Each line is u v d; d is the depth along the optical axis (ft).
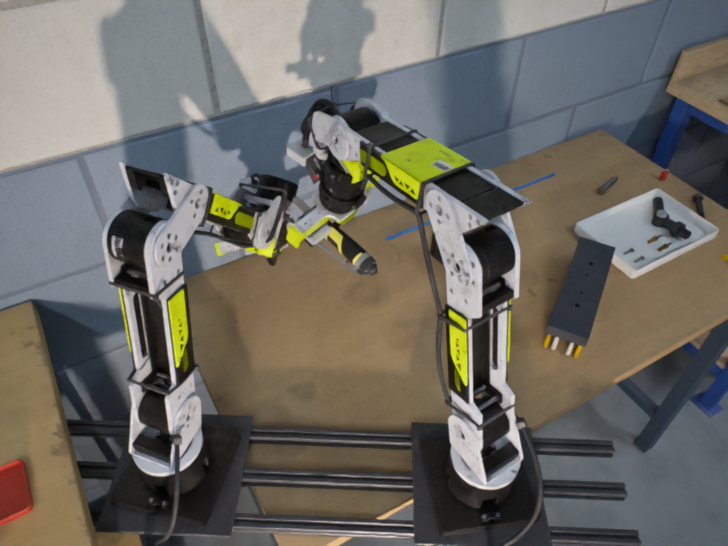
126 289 2.121
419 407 3.208
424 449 2.886
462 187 1.989
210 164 3.417
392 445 3.017
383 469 2.955
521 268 3.970
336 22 3.248
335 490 2.876
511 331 3.587
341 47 3.364
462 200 1.927
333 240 3.100
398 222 4.285
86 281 3.497
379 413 3.178
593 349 3.500
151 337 2.447
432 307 3.715
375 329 3.584
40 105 2.751
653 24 4.666
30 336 3.181
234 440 2.906
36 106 2.745
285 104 3.418
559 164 4.820
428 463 2.835
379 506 2.824
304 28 3.175
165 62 2.917
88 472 2.853
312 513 2.796
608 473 5.738
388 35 3.474
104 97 2.875
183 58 2.949
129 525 2.660
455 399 2.467
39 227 3.129
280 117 3.455
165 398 2.386
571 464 5.799
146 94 2.970
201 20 2.886
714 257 4.070
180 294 2.224
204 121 3.238
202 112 3.185
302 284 3.839
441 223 2.002
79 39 2.658
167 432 2.510
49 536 2.452
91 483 4.747
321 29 3.229
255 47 3.102
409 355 3.451
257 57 3.143
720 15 5.048
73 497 2.568
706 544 5.280
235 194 2.887
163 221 2.042
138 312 2.355
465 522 2.640
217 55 3.026
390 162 2.132
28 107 2.730
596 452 2.977
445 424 3.039
